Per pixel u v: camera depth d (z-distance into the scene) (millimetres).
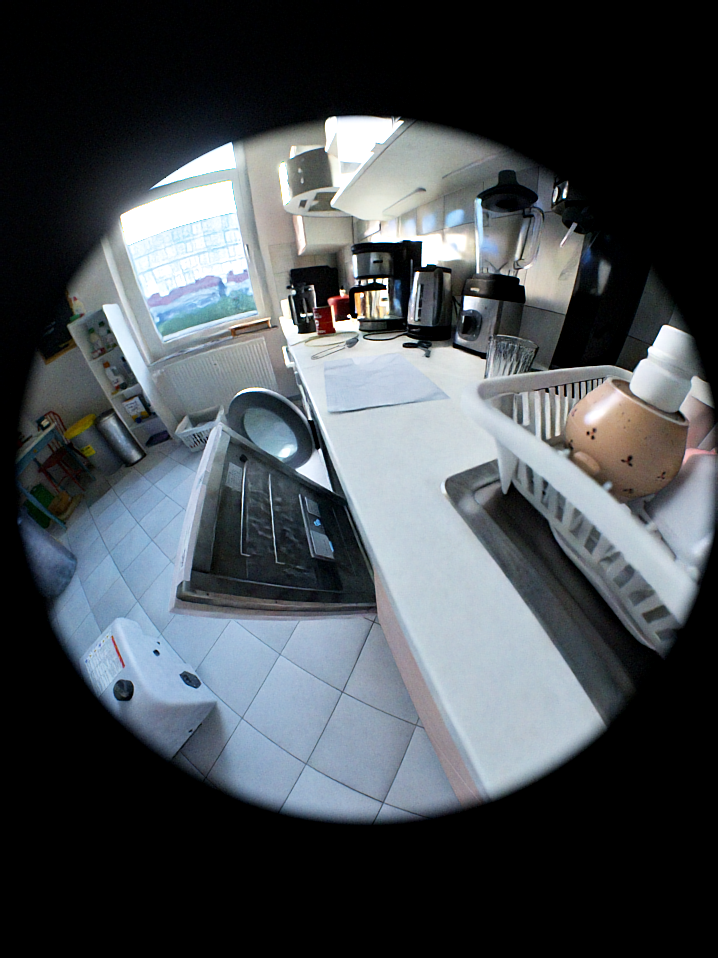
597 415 138
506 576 146
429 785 399
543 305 431
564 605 123
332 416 329
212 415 2008
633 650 89
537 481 142
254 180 990
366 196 534
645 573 59
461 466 235
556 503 134
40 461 1260
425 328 640
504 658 107
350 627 838
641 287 182
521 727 76
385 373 451
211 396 1938
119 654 425
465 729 82
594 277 232
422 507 199
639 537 63
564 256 322
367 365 497
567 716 73
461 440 269
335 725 571
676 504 125
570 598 126
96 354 1151
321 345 672
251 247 1417
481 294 437
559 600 127
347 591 661
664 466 101
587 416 147
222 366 1814
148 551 1091
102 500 1426
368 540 182
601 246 194
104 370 1328
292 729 554
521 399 188
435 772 431
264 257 1441
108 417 1432
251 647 770
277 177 1029
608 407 130
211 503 443
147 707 346
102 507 1364
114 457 1687
